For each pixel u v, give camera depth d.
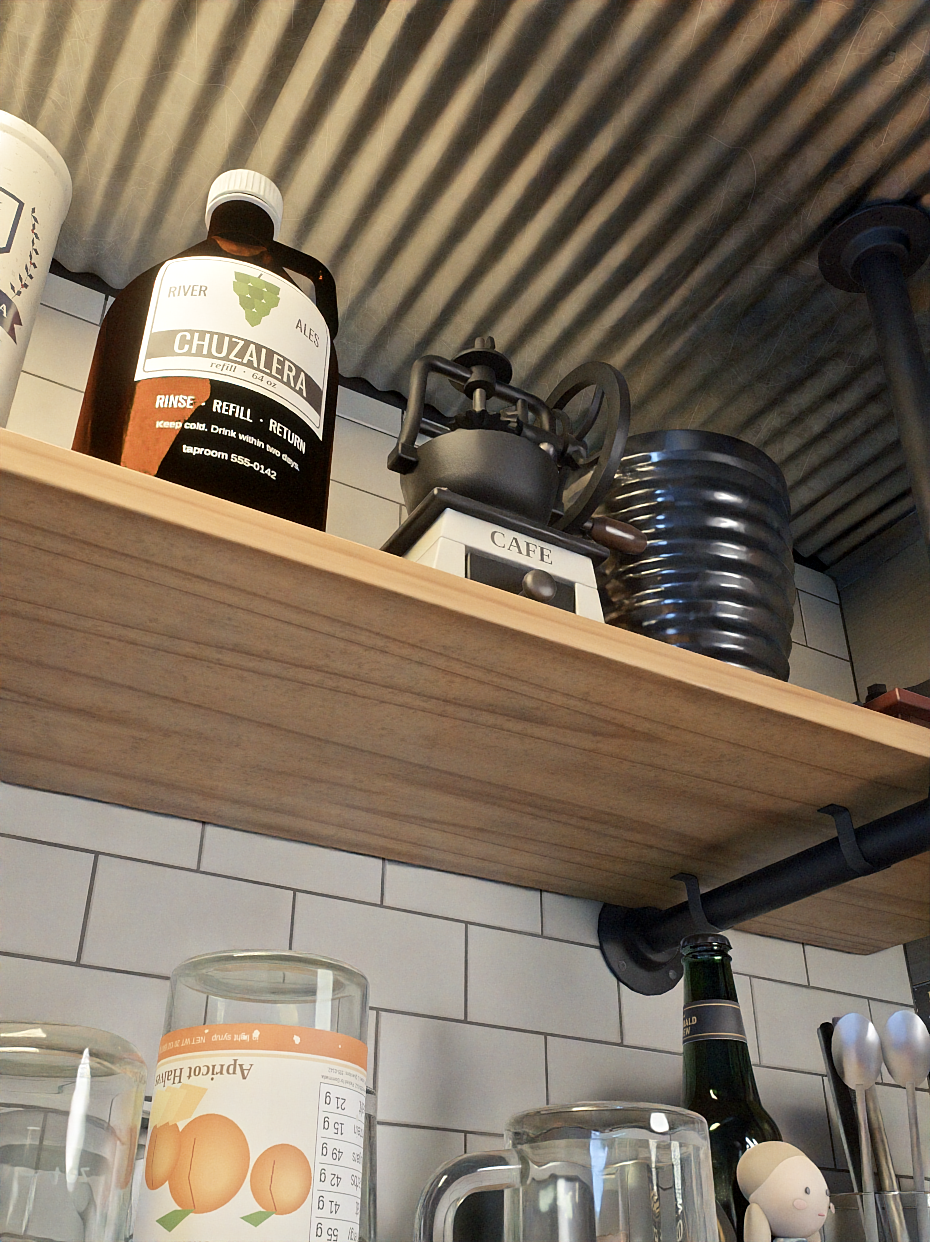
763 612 0.768
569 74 0.736
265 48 0.720
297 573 0.490
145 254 0.863
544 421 0.733
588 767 0.653
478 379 0.711
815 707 0.608
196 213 0.824
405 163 0.797
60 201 0.583
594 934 0.844
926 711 0.790
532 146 0.784
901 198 0.809
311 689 0.578
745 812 0.707
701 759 0.643
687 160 0.792
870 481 1.076
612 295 0.895
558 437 0.726
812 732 0.614
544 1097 0.765
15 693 0.584
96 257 0.867
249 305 0.572
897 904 0.852
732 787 0.675
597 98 0.746
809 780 0.666
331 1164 0.397
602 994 0.825
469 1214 0.553
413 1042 0.737
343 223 0.833
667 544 0.772
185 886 0.708
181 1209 0.380
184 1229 0.376
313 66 0.732
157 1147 0.399
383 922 0.764
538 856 0.774
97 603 0.512
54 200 0.575
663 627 0.753
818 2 0.699
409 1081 0.724
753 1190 0.513
